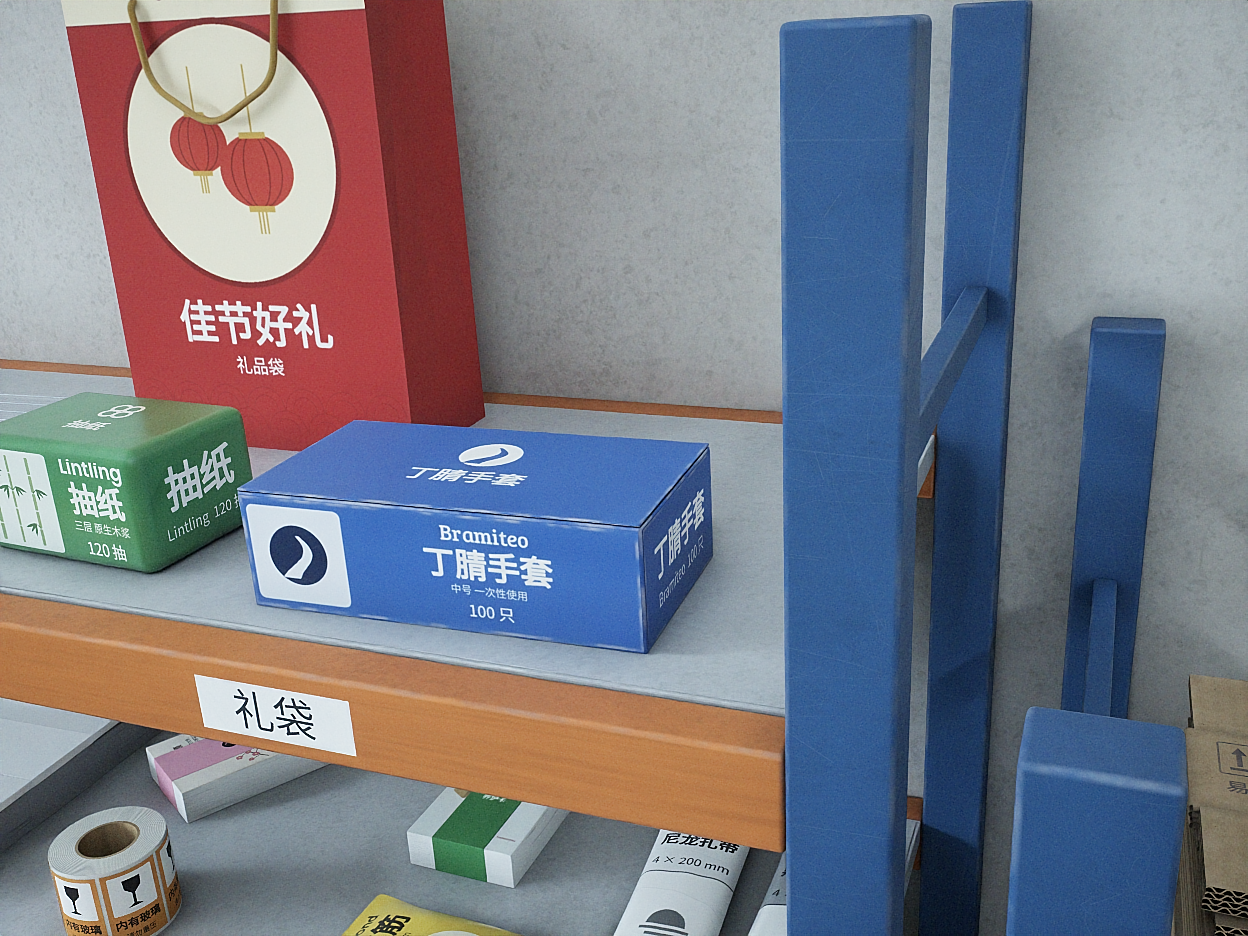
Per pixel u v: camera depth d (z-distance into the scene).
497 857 0.914
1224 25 0.744
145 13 0.820
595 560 0.577
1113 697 0.876
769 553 0.687
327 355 0.858
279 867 0.956
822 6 0.825
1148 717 0.910
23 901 0.933
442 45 0.850
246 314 0.872
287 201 0.828
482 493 0.610
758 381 0.933
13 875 0.963
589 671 0.574
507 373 1.011
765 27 0.843
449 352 0.896
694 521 0.645
